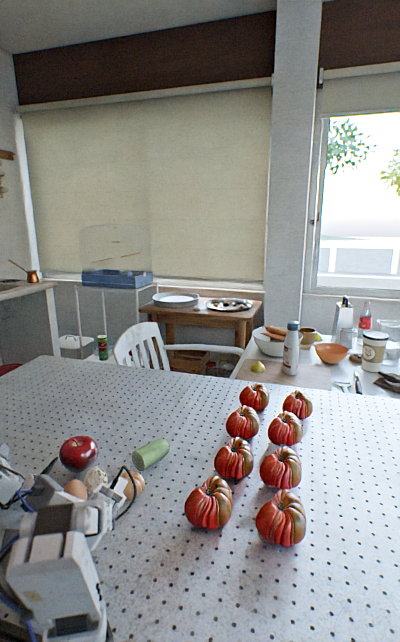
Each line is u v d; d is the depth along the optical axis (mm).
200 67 2251
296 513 581
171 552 575
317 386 1255
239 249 2430
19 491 427
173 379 1187
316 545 587
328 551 576
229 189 2351
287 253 2165
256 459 795
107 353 2604
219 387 1131
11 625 446
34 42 2432
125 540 603
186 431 901
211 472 756
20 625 474
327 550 578
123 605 497
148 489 709
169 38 2263
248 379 1312
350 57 2004
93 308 2961
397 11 1892
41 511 292
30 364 1308
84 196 2685
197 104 2281
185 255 2557
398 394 1231
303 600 503
